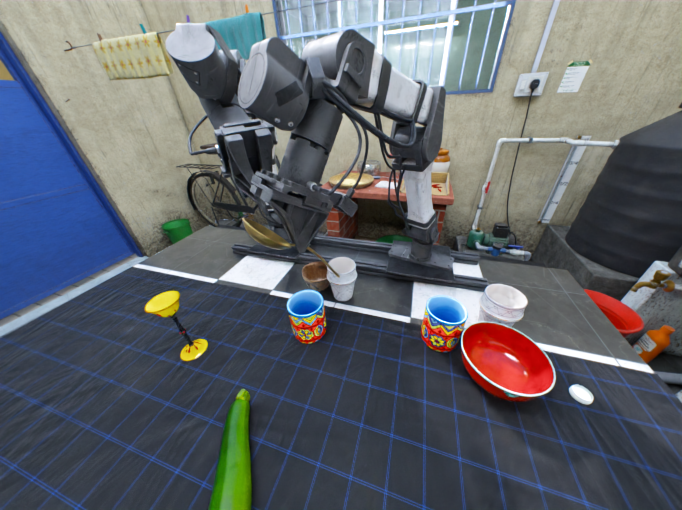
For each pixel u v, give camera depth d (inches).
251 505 12.49
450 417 15.58
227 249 35.72
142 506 12.65
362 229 95.34
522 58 55.89
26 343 22.12
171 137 91.37
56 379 18.96
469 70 154.38
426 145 17.26
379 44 64.37
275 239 13.78
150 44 53.91
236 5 68.87
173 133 91.87
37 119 63.55
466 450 14.09
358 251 33.82
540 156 64.48
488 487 12.74
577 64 53.65
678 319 44.62
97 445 15.06
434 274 26.39
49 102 62.71
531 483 12.82
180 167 90.39
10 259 62.56
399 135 18.65
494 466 13.45
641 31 48.71
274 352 20.21
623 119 55.92
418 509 12.14
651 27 48.09
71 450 14.90
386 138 11.40
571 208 68.51
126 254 86.88
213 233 40.63
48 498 13.10
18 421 16.47
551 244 68.67
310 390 17.38
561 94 56.97
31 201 64.41
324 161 11.95
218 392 17.53
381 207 87.55
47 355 20.90
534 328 21.39
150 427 15.77
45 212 67.07
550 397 16.42
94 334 22.69
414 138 14.02
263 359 19.69
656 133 44.54
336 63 10.08
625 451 13.85
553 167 64.86
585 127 58.65
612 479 12.88
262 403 16.75
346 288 23.75
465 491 12.64
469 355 18.50
